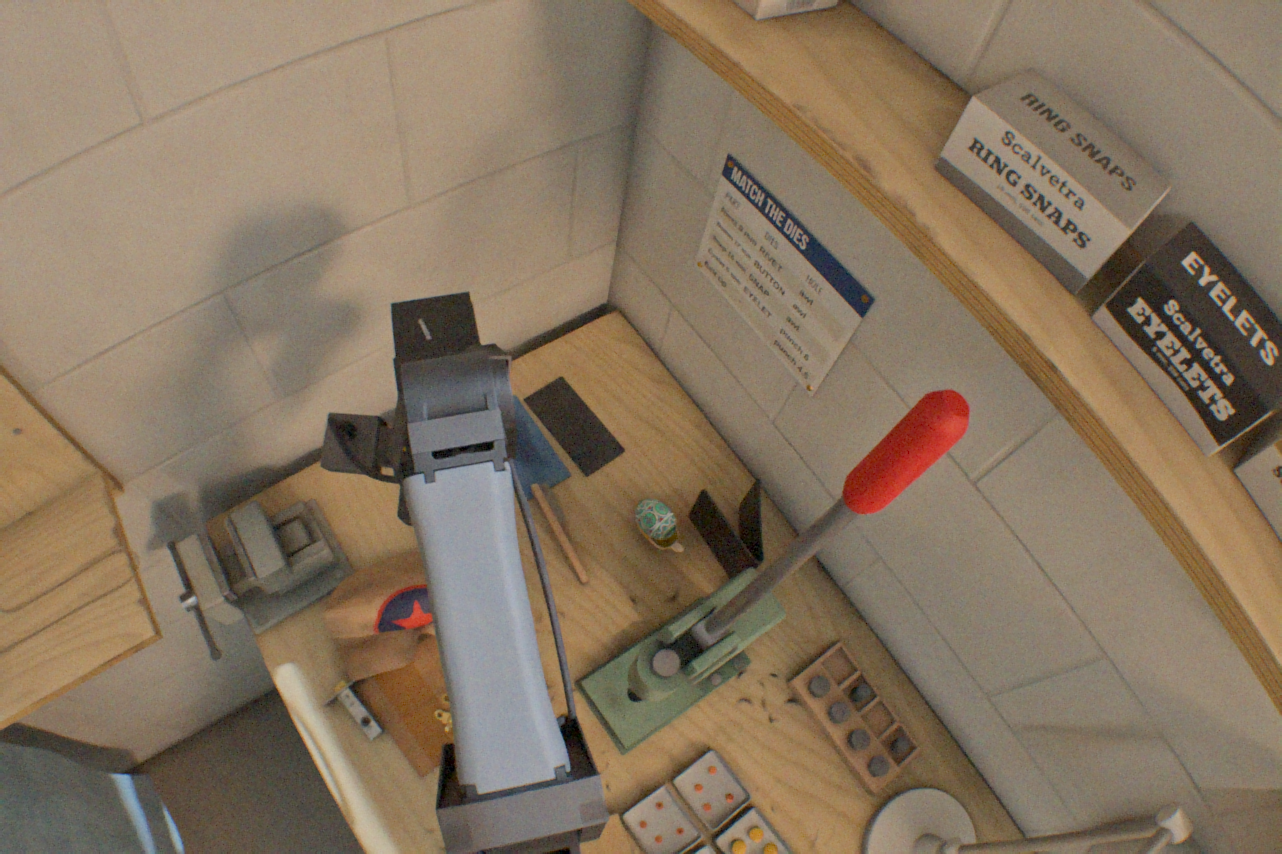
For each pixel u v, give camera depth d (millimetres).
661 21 452
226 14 428
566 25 623
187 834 1381
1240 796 442
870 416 699
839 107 402
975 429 583
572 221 882
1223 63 280
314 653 789
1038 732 665
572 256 943
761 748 789
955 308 543
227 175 537
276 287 672
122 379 626
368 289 759
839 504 434
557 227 874
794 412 811
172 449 750
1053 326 338
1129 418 315
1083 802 636
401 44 541
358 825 704
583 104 725
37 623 592
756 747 789
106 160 453
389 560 832
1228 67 278
